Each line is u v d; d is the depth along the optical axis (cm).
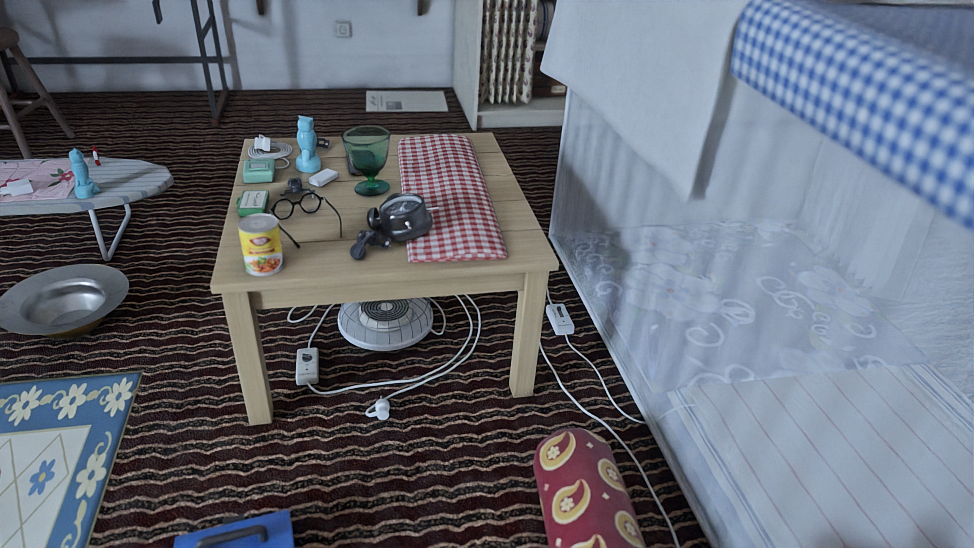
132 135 284.5
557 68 183.7
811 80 89.4
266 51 328.0
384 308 186.1
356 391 166.8
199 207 237.5
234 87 335.0
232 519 129.8
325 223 151.9
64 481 140.5
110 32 309.9
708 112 116.0
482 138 196.7
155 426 154.1
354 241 146.3
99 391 162.0
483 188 168.2
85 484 140.1
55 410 156.4
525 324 154.0
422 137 192.9
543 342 186.3
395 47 338.9
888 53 78.9
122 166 212.9
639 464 151.9
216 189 249.1
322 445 152.2
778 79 96.6
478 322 192.1
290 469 146.2
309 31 326.5
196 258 211.2
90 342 176.4
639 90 141.6
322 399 164.0
